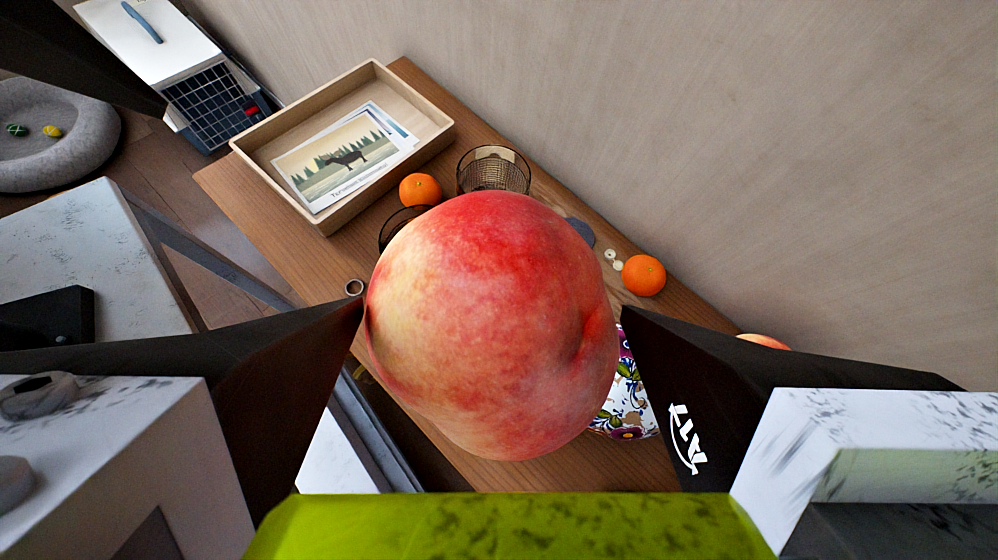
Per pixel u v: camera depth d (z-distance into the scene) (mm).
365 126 517
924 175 242
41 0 80
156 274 412
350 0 594
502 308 90
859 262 307
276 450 68
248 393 59
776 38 248
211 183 467
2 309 370
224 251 1262
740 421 62
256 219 454
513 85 457
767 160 304
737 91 285
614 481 380
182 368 55
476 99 531
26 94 1319
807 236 323
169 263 455
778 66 257
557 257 101
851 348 367
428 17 485
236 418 57
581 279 105
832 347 382
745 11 250
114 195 444
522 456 110
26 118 1337
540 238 101
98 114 1298
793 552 51
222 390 54
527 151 527
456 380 93
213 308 1186
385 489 809
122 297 400
